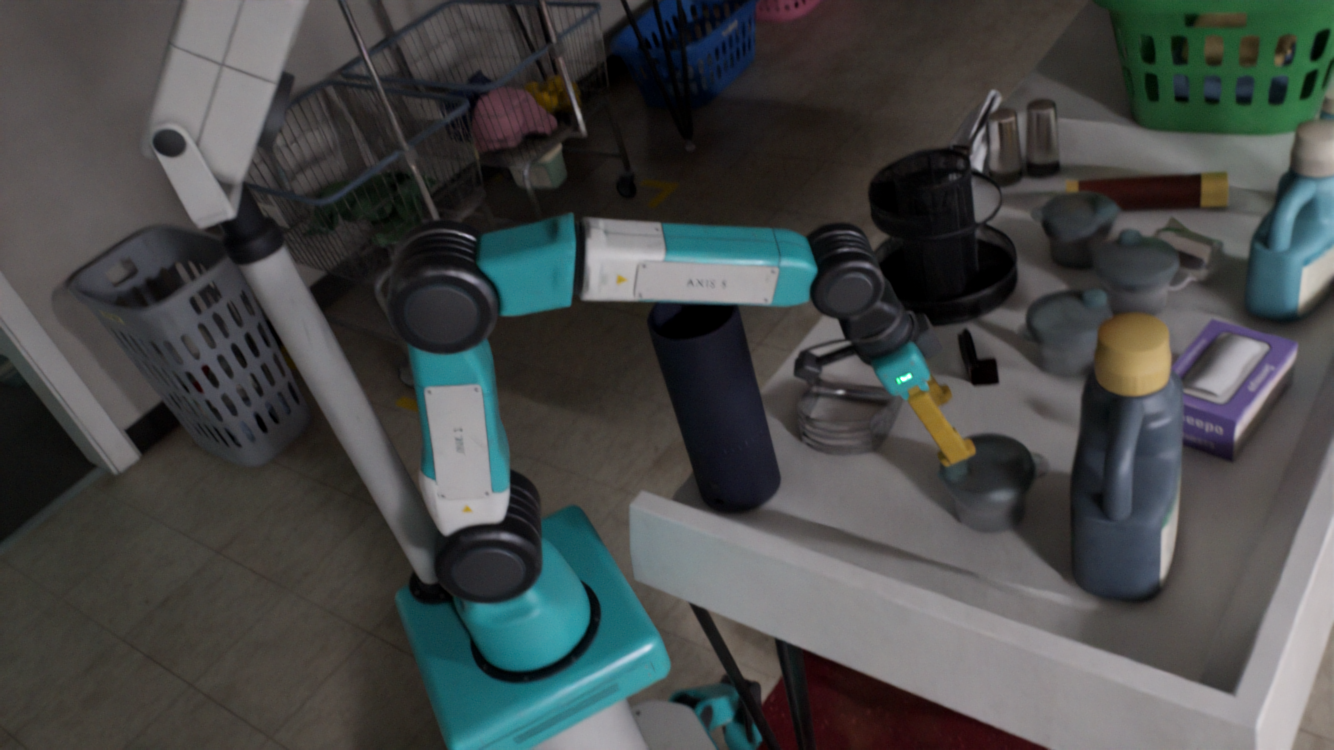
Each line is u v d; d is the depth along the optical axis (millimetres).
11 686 2749
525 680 1333
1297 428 1378
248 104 1021
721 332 1306
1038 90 2153
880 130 3839
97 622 2854
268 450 3193
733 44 4312
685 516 1394
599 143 4261
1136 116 1970
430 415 1125
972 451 1238
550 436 3000
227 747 2446
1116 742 1135
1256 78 1792
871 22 4521
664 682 2309
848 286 1082
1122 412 1155
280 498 3066
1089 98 2087
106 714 2604
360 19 3648
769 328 3137
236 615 2755
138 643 2760
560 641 1324
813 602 1311
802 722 1642
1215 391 1356
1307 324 1510
